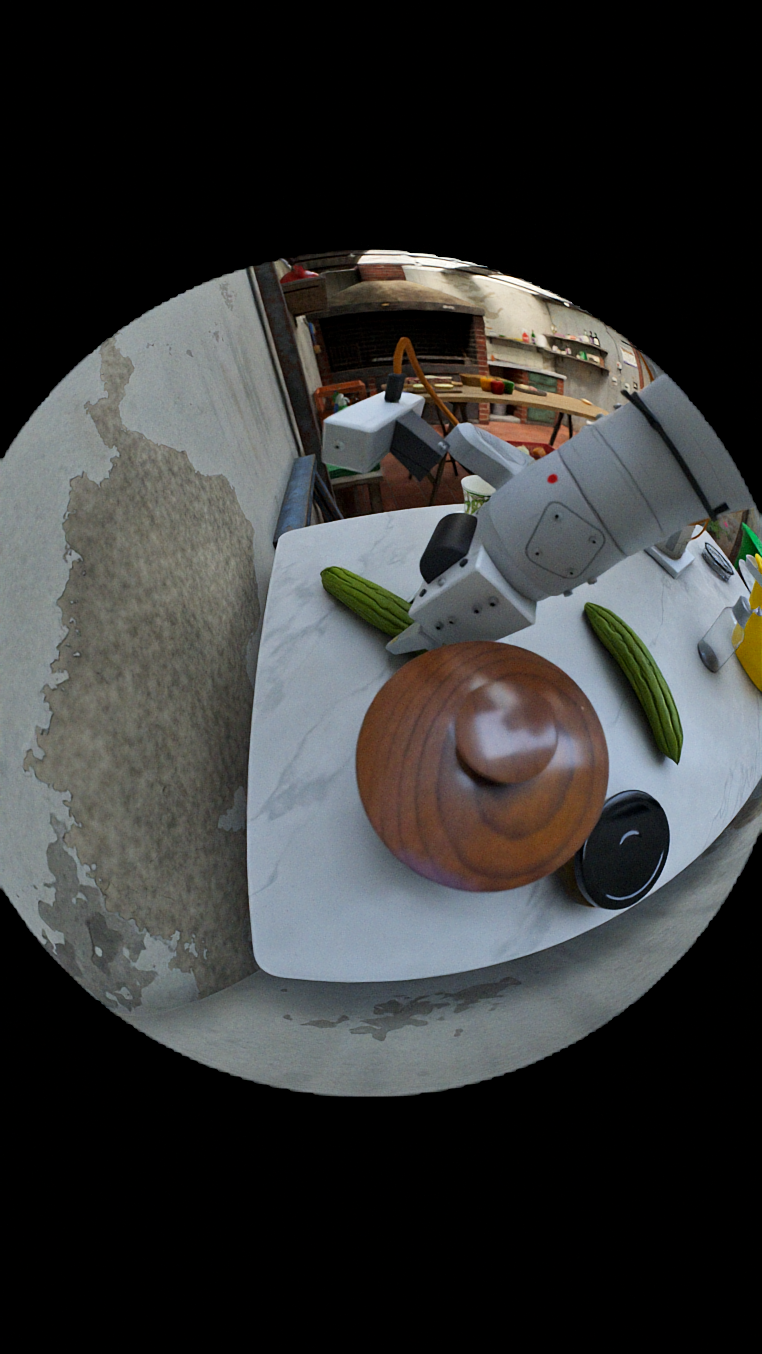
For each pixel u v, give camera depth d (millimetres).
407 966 155
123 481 160
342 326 2030
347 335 2162
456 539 174
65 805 100
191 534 269
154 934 122
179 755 219
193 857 199
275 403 604
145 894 134
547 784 115
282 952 168
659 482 69
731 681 200
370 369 2232
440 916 174
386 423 114
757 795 112
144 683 192
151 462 191
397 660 291
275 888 198
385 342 2280
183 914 159
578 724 130
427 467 143
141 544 193
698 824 145
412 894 186
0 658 70
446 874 111
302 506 594
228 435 347
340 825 220
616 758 207
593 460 90
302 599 354
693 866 151
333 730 263
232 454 366
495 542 150
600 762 121
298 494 633
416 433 128
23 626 87
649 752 200
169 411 198
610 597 295
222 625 326
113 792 141
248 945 218
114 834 130
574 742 124
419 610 197
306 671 300
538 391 1240
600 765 120
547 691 140
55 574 110
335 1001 153
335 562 383
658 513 81
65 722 115
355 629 318
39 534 90
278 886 199
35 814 76
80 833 104
